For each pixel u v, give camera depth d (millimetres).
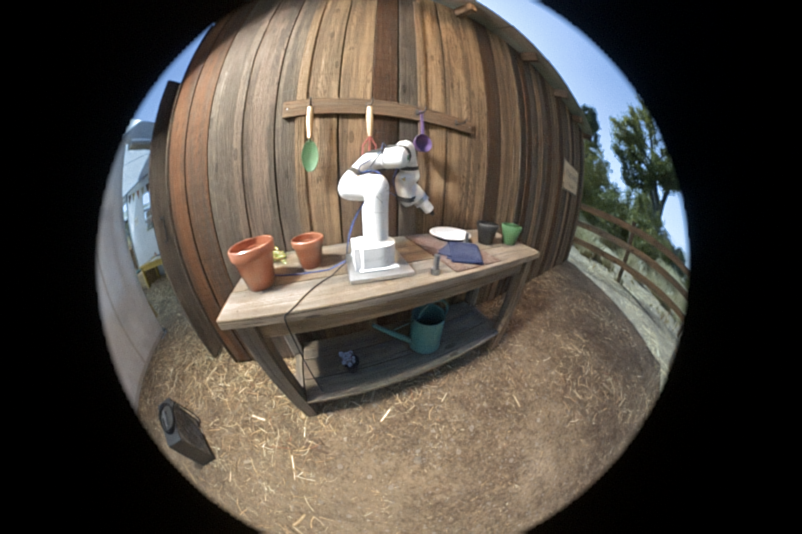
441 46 526
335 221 810
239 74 289
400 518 199
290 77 427
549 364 868
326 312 439
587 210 2200
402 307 595
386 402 818
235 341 813
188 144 328
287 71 402
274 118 503
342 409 760
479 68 649
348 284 520
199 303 624
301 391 616
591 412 362
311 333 1069
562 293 1628
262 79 370
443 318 918
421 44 495
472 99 755
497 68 666
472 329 1062
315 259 587
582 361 763
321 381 734
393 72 571
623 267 1481
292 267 611
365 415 740
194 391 495
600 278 1851
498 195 1128
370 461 501
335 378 761
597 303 1315
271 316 383
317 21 256
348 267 584
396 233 1013
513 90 784
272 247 466
